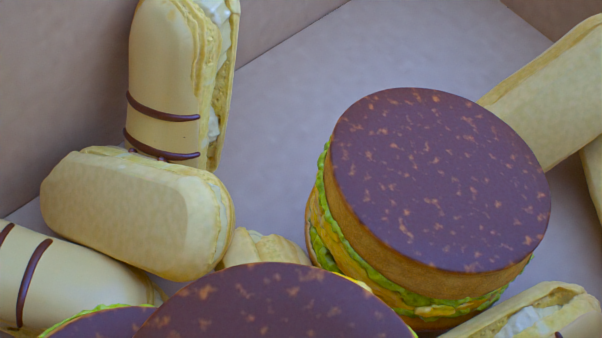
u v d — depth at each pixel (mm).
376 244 368
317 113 512
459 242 372
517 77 458
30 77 413
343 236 381
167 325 274
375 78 529
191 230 372
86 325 323
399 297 385
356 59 537
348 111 406
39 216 467
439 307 380
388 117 409
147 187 389
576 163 497
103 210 409
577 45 435
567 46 443
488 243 375
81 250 415
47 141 452
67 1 399
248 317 270
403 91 423
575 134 447
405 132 406
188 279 385
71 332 320
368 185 381
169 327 274
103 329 325
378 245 367
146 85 422
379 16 559
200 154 436
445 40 549
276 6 517
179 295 276
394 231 368
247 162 491
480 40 550
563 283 408
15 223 463
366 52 541
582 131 446
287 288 271
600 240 468
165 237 380
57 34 408
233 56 429
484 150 410
